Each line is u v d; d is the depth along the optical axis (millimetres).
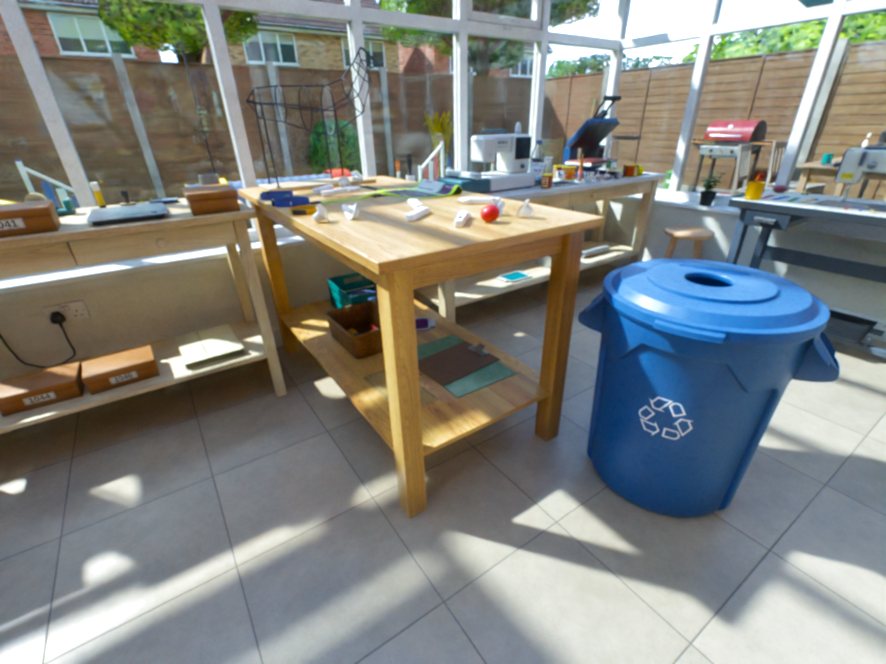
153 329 2138
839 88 5288
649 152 7434
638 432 1318
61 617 1152
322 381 2181
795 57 5538
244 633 1107
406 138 7729
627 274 1337
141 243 1529
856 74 5136
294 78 6382
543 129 9160
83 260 1454
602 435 1484
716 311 1072
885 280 2282
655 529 1366
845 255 2508
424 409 1540
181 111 5775
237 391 2112
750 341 1030
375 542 1341
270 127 6443
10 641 1100
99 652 1073
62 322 1896
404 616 1139
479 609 1152
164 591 1211
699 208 3070
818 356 1124
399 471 1362
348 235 1182
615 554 1290
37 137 5099
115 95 5348
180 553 1318
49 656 1067
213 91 5892
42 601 1191
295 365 2330
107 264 2016
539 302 3071
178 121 5797
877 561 1256
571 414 1903
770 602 1155
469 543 1332
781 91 5751
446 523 1399
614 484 1476
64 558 1309
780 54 5654
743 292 1159
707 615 1128
